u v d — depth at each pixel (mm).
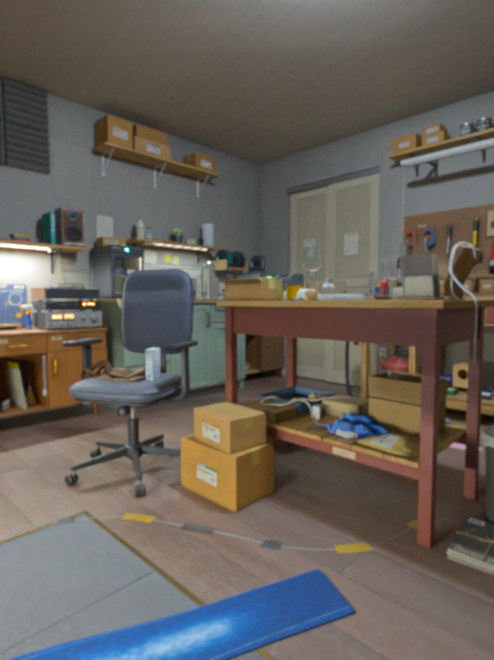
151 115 3587
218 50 2660
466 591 1237
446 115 3427
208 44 2598
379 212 3878
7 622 1122
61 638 1070
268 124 3776
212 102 3356
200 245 4064
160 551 1439
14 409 2806
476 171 3295
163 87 3118
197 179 4256
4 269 3048
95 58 2744
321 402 2212
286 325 1855
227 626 1100
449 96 3268
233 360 2113
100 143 3409
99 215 3539
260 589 1240
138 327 2324
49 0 2214
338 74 2946
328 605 1175
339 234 4216
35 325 3041
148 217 3878
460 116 3354
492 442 1552
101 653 1017
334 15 2337
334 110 3503
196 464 1864
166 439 2609
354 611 1151
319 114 3577
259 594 1219
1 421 3009
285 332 1861
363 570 1335
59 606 1181
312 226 4483
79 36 2516
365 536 1527
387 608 1169
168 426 2877
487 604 1184
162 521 1632
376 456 1580
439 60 2778
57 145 3270
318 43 2591
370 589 1247
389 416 1834
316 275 4481
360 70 2896
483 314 1757
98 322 3140
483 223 3257
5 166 3020
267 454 1831
